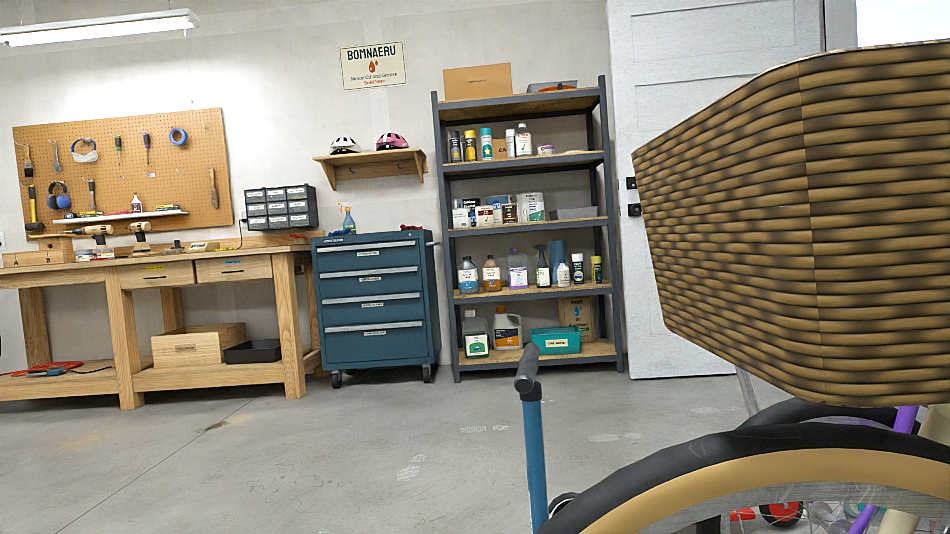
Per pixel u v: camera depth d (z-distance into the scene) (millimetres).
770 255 306
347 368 2960
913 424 876
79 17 3384
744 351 362
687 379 2665
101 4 3372
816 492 416
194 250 3149
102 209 3428
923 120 256
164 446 2294
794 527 1336
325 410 2628
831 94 258
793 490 416
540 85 3054
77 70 3406
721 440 419
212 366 2969
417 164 3159
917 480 397
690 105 2612
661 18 2598
